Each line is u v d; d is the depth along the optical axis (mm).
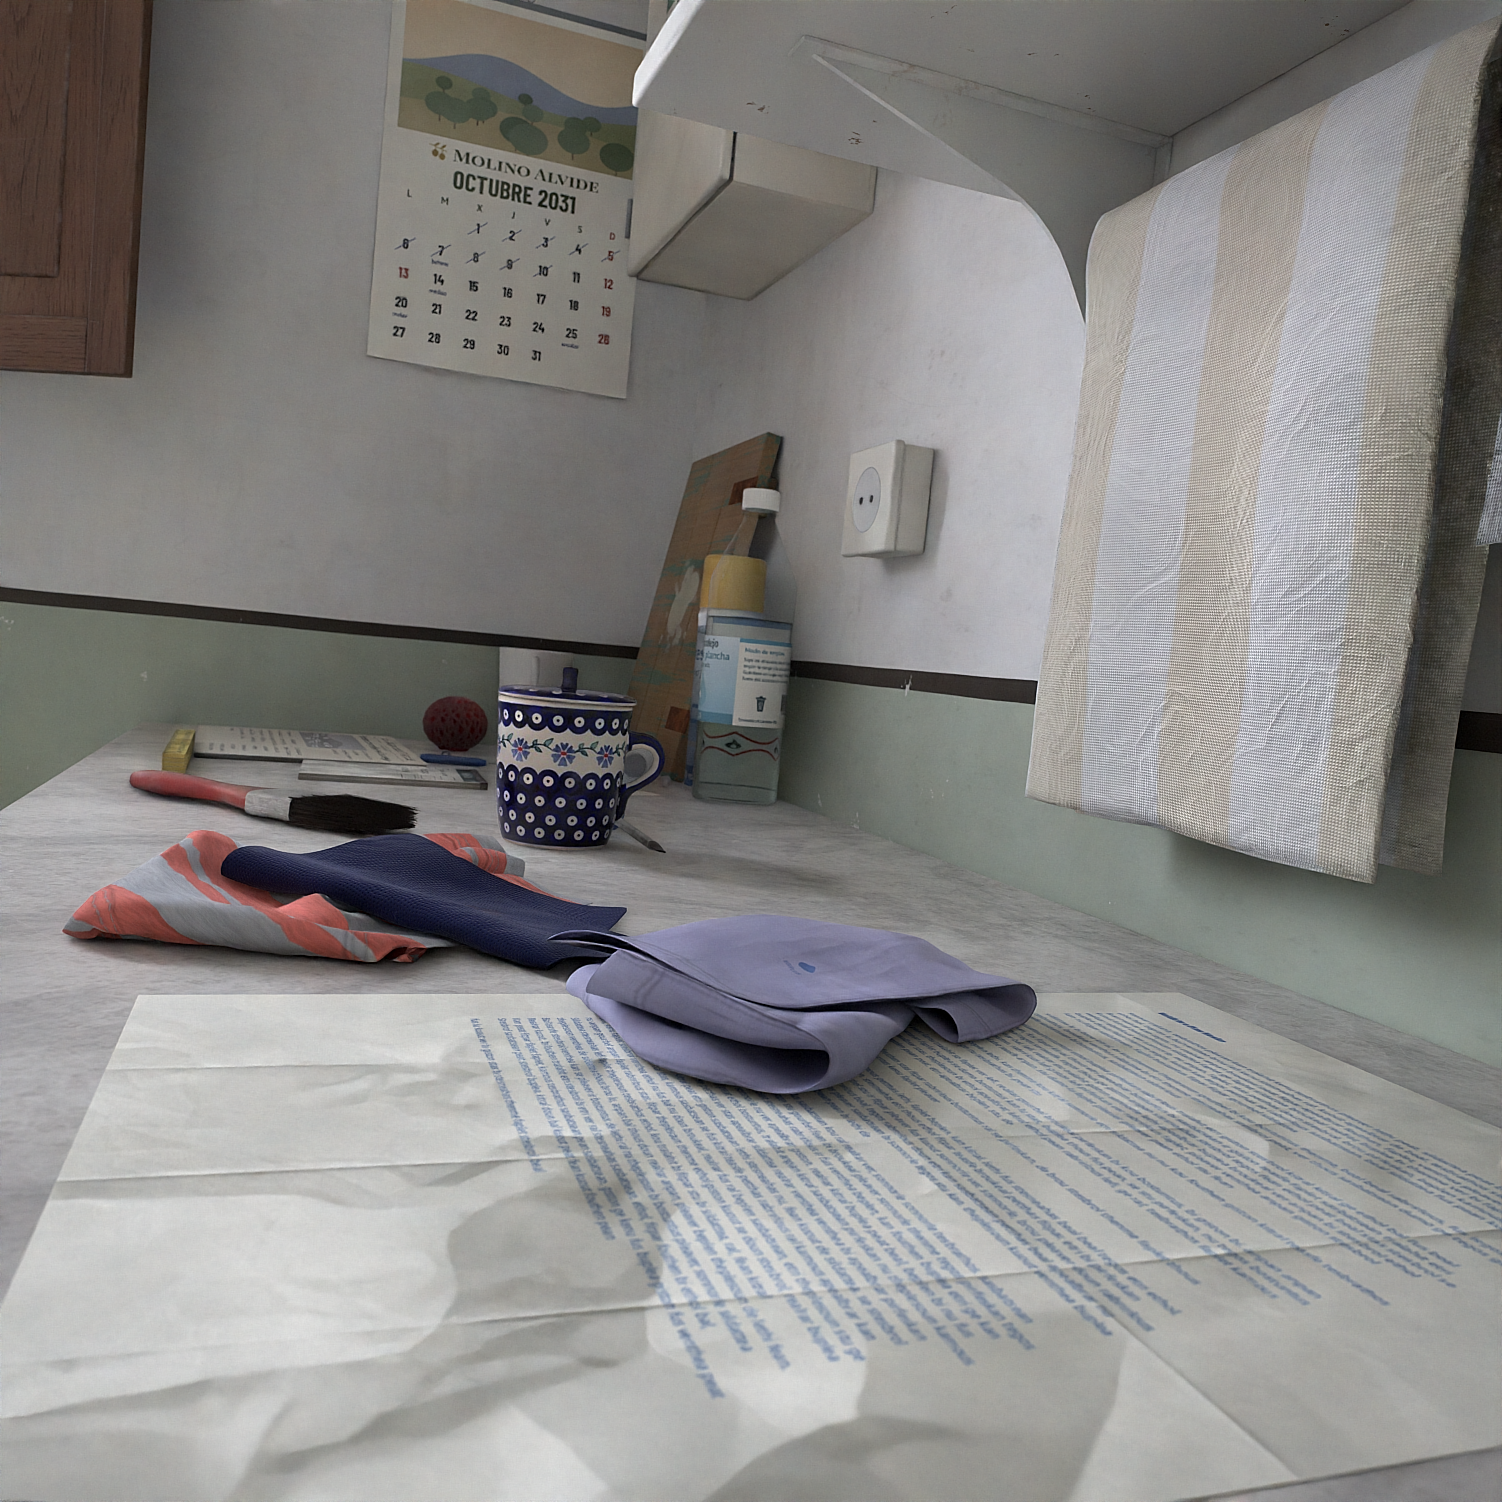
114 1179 282
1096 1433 220
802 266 1272
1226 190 586
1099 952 636
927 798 954
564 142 1505
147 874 515
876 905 708
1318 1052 484
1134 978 584
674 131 1212
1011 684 852
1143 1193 329
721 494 1376
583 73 1505
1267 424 541
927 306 1003
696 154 1133
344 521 1470
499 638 1543
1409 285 479
